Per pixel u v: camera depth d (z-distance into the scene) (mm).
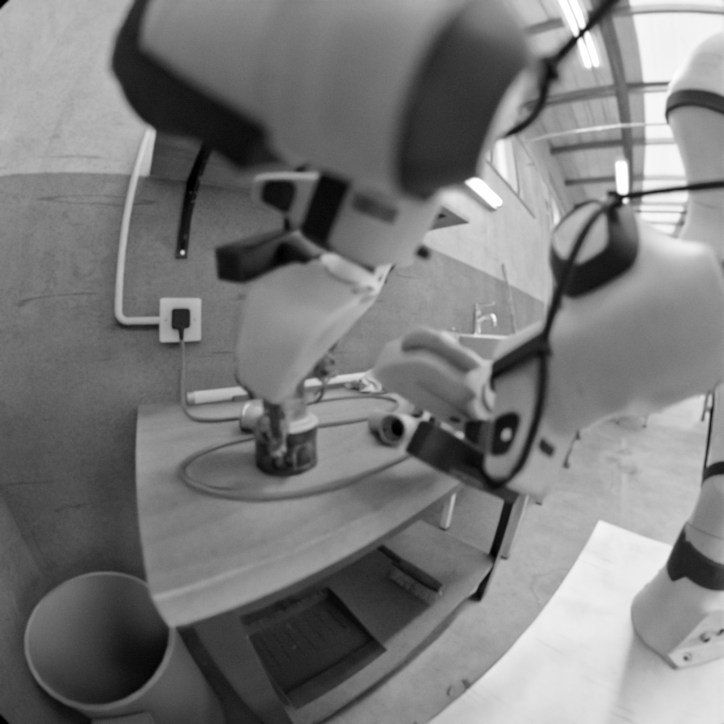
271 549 176
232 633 157
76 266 351
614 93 1365
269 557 167
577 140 2449
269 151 85
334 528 208
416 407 304
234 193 551
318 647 428
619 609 198
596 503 1150
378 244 167
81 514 370
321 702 294
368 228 159
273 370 169
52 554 298
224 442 341
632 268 121
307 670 365
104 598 294
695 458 1296
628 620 174
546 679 145
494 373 195
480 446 216
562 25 891
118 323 430
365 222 156
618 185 2389
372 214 153
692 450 1432
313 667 374
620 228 127
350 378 780
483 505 1303
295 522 211
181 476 244
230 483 259
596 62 879
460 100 50
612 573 266
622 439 1941
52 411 339
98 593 288
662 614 133
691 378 87
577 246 127
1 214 202
